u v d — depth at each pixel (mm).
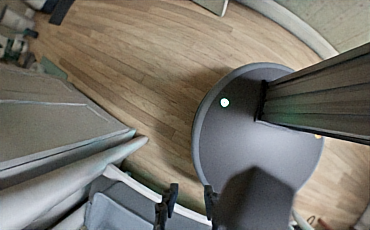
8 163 91
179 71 612
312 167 314
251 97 335
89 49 658
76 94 511
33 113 220
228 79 340
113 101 641
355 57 75
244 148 336
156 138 621
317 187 541
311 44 517
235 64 590
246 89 336
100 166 265
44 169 170
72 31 678
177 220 249
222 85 342
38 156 152
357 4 177
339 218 501
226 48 593
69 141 240
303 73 176
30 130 176
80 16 673
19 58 769
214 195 149
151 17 624
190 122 608
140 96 630
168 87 616
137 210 224
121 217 291
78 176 193
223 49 595
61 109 336
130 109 632
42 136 187
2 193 60
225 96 341
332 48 429
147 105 624
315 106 140
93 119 431
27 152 131
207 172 345
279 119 230
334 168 528
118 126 496
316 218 532
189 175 609
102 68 648
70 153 242
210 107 344
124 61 635
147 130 625
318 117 134
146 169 627
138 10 631
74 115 364
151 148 624
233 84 339
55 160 198
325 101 122
